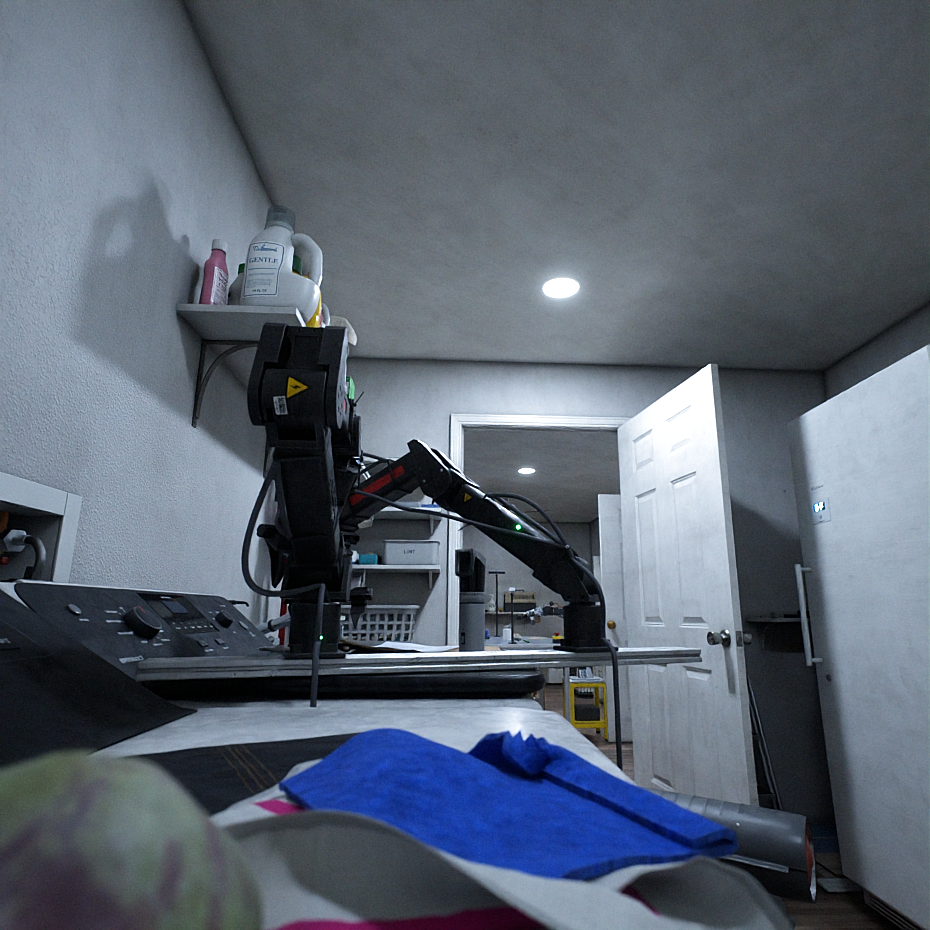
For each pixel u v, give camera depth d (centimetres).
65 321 98.3
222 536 167.4
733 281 255.8
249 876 10.9
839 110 169.2
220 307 137.8
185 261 141.4
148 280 124.5
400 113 169.5
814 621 226.7
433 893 18.4
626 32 146.2
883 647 190.6
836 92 163.5
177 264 137.3
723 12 141.7
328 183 197.2
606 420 332.5
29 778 9.6
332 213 212.1
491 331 302.0
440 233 223.6
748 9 141.1
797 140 179.6
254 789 31.3
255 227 190.3
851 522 206.6
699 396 251.8
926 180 196.8
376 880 18.5
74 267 100.4
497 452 529.6
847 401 209.8
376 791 25.4
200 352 150.7
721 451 236.7
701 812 167.7
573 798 29.2
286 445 59.4
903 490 183.2
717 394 242.4
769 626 313.8
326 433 62.1
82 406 103.0
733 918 18.5
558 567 85.4
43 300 93.1
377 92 162.7
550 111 168.9
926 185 199.1
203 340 151.6
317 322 156.2
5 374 85.5
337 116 170.5
